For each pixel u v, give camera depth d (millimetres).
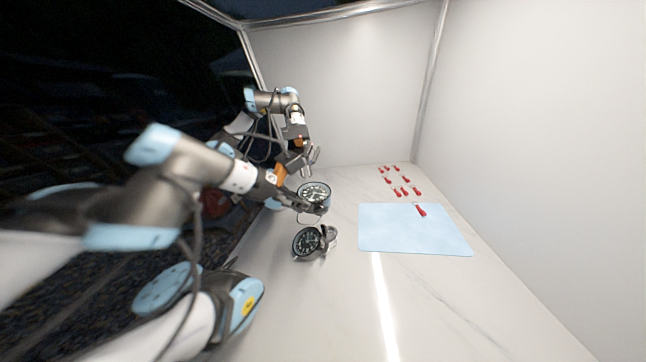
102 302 1208
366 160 1082
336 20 682
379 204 730
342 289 452
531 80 376
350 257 529
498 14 450
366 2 633
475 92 524
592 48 298
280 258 555
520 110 398
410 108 878
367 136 979
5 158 2423
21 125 2556
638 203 266
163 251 1507
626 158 271
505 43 430
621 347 304
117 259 1507
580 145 311
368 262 508
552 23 346
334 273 491
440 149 738
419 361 333
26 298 1333
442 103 701
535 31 371
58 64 5553
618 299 295
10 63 5268
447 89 663
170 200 203
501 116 444
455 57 610
